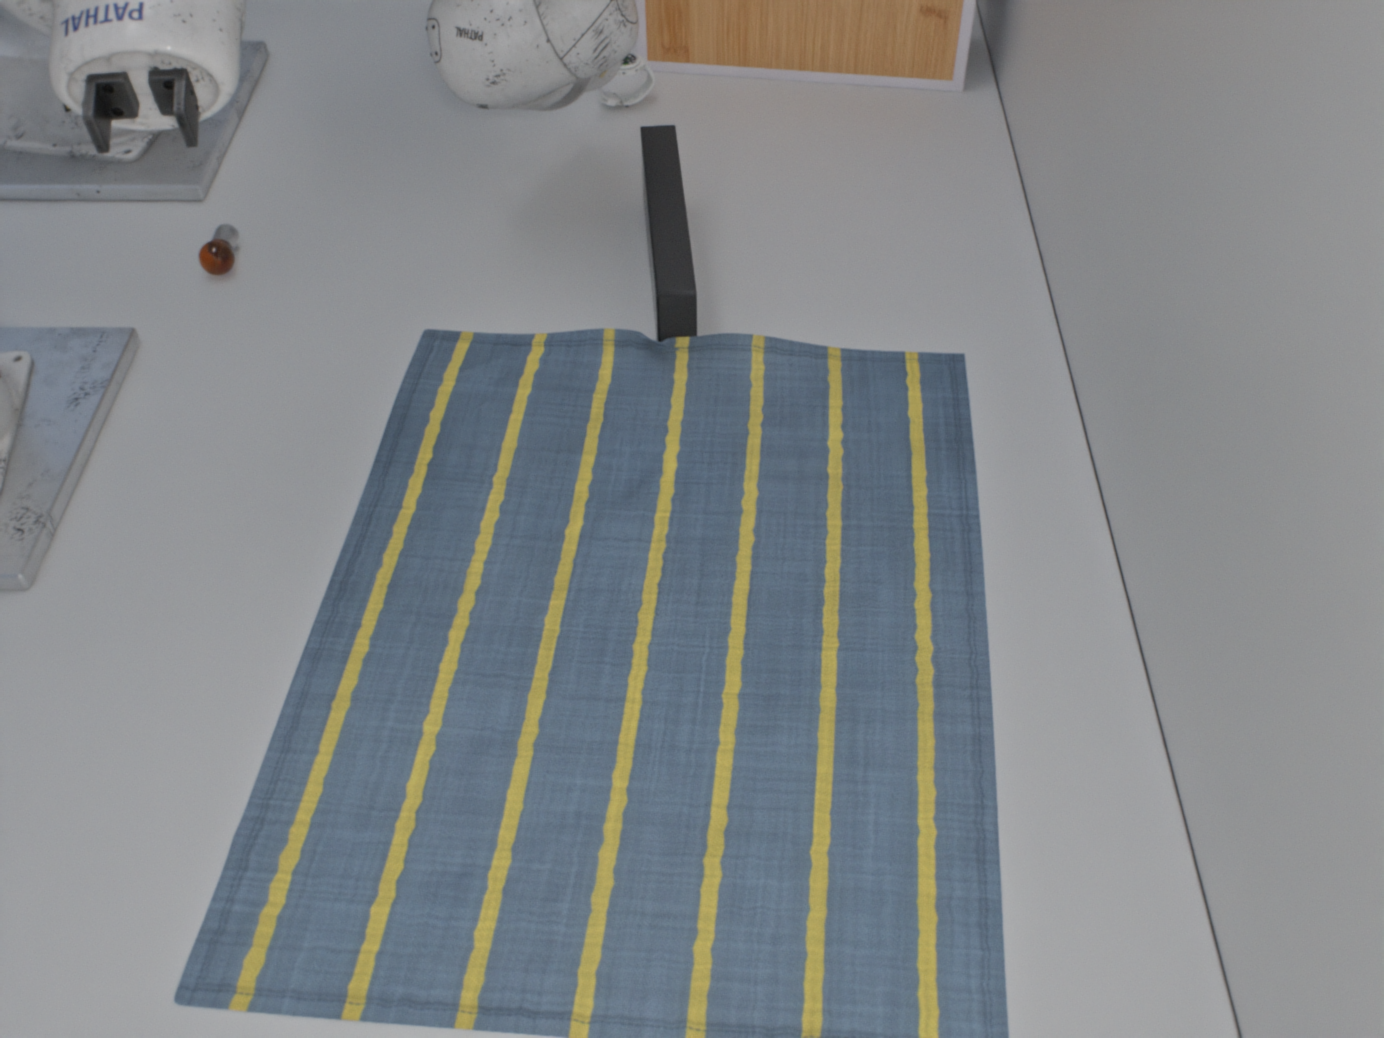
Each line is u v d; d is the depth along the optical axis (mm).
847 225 943
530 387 831
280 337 868
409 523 756
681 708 671
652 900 602
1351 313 464
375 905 602
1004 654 693
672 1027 564
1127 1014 567
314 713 671
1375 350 447
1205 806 602
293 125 1036
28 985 581
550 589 723
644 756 653
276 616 715
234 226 949
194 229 947
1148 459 684
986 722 664
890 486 772
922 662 688
